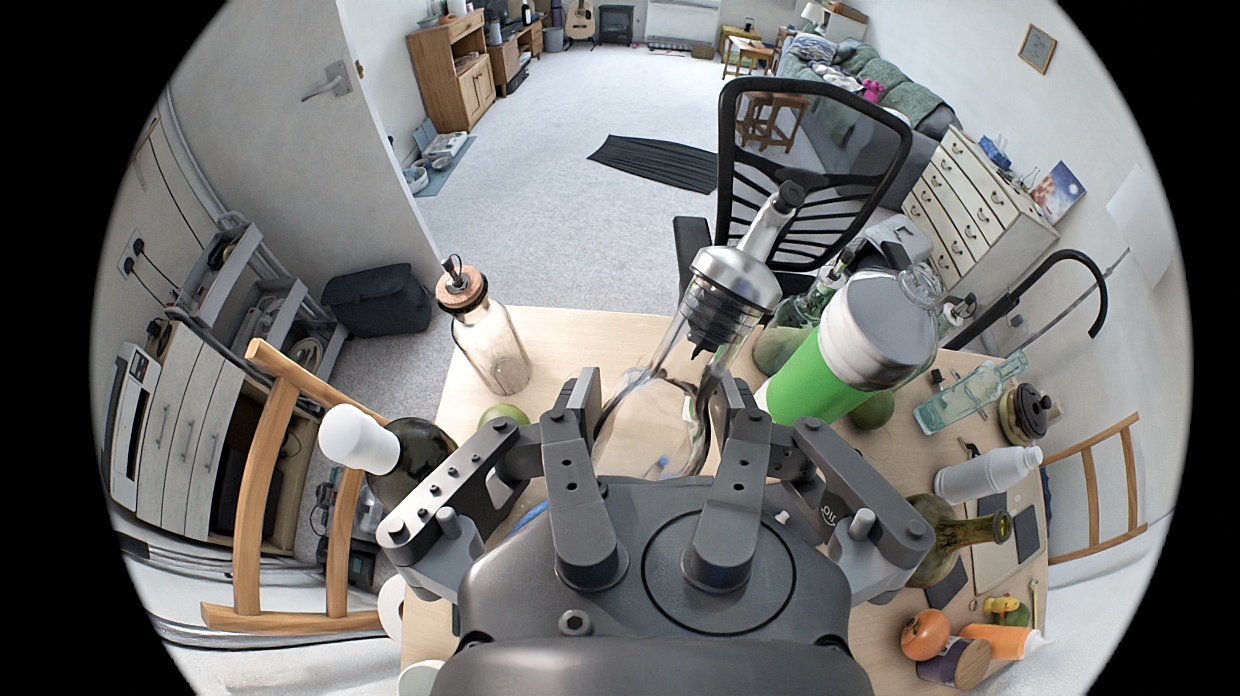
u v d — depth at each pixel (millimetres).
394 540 67
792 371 377
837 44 2247
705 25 3045
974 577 385
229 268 610
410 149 1910
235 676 142
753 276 113
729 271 114
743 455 89
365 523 795
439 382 1283
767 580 62
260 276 972
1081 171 692
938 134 1531
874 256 1745
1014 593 361
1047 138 857
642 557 69
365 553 937
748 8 2871
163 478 346
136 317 336
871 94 1855
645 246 1660
